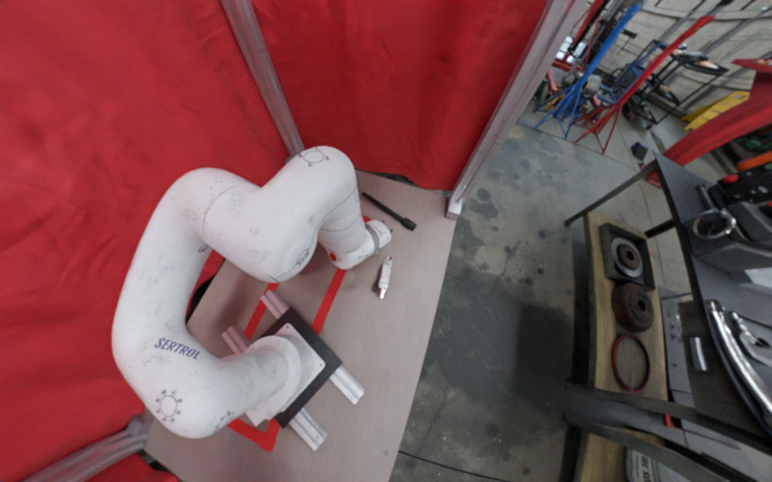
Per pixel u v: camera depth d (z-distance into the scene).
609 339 0.981
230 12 0.304
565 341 1.178
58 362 0.219
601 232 1.260
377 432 0.389
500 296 1.296
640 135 2.237
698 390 0.477
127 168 0.281
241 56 0.388
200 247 0.211
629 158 1.985
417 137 0.522
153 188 0.335
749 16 1.966
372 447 0.377
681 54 1.663
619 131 2.209
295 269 0.185
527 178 1.741
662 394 0.834
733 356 0.434
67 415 0.240
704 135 1.273
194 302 0.823
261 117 0.518
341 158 0.208
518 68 0.278
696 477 0.445
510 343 1.175
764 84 1.084
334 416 0.399
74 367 0.238
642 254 1.193
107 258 0.280
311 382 0.396
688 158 1.455
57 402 0.232
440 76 0.369
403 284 0.524
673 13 2.057
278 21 0.352
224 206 0.163
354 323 0.481
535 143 1.956
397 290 0.517
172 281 0.200
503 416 1.010
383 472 0.357
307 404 0.407
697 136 1.326
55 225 0.195
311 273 0.529
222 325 0.465
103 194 0.248
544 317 1.242
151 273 0.180
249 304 0.490
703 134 1.281
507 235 1.489
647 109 2.267
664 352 1.027
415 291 0.518
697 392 0.478
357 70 0.398
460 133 0.452
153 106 0.274
